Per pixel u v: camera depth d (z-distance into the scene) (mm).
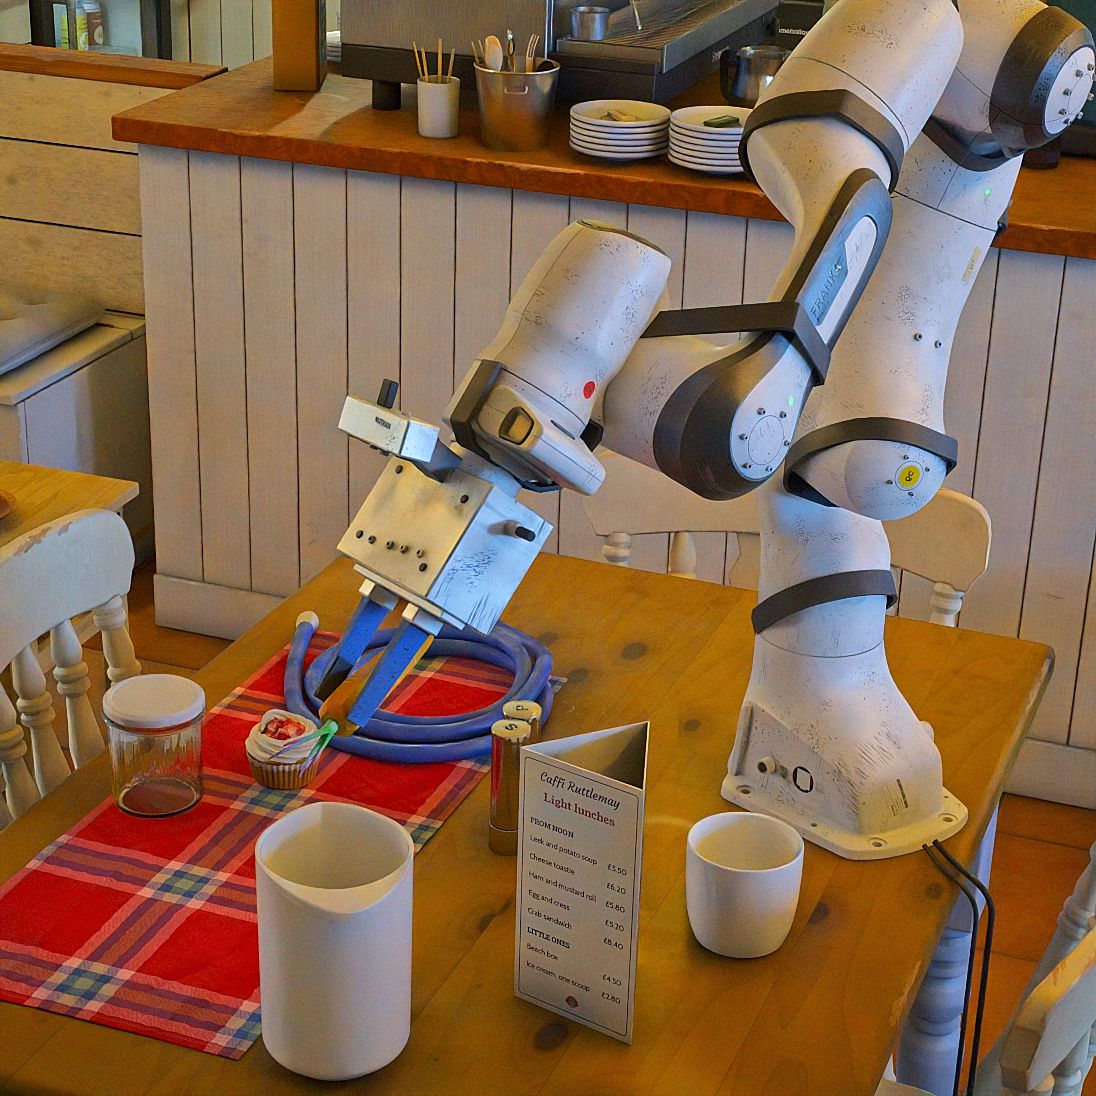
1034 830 3428
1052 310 3233
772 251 3350
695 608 2322
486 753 2010
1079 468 3305
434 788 1960
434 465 1491
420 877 1828
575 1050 1619
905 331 1791
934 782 1914
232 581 3919
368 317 3632
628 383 1538
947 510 2372
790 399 1518
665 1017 1659
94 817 1899
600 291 1495
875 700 1916
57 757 2199
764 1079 1594
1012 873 3311
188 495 3885
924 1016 2375
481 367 1502
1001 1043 2010
